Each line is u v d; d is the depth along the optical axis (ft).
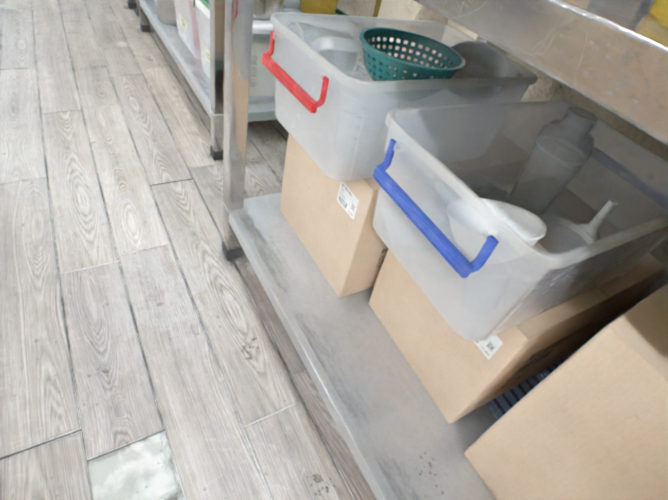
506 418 1.836
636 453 1.346
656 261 2.311
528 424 1.732
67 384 2.557
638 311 1.426
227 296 3.302
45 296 2.969
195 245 3.627
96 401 2.522
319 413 2.760
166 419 2.534
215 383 2.767
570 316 1.835
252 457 2.478
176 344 2.914
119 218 3.679
